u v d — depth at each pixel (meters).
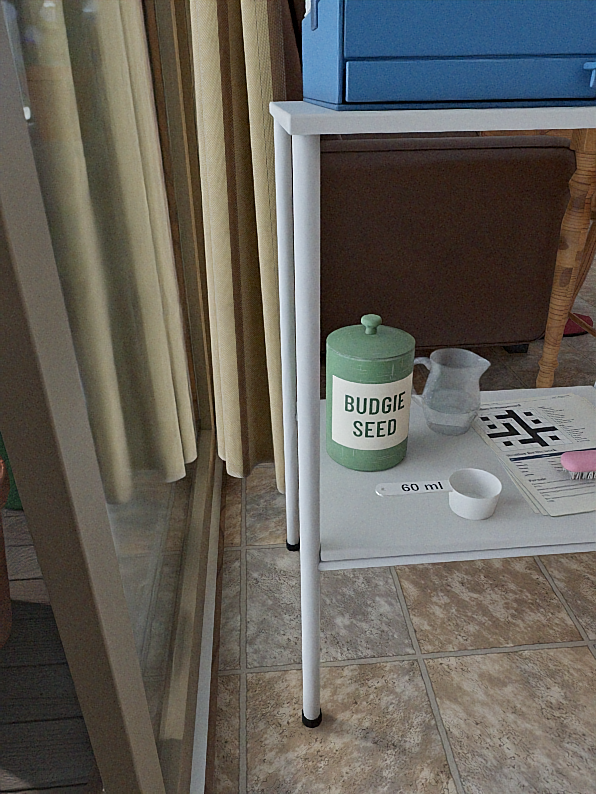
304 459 0.582
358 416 0.731
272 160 0.872
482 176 1.509
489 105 0.470
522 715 0.782
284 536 1.098
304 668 0.727
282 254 0.818
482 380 1.656
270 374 1.035
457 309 1.671
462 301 1.662
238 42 0.883
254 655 0.870
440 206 1.540
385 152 1.485
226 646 0.884
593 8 0.445
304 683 0.741
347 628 0.910
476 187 1.520
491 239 1.591
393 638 0.893
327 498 0.721
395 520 0.683
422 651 0.872
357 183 1.492
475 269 1.627
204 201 1.020
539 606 0.943
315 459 0.583
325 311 1.643
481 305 1.669
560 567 1.018
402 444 0.771
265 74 0.822
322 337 1.679
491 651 0.870
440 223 1.562
